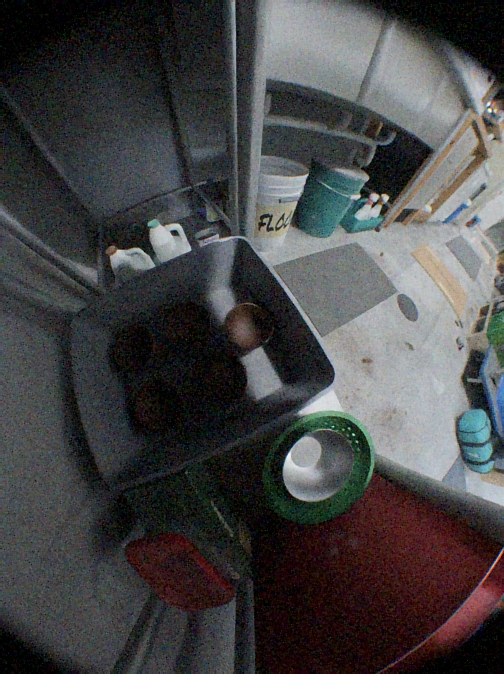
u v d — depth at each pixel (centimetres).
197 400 32.9
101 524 15.7
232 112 15.0
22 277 19.0
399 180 55.2
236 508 23.8
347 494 20.3
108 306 26.7
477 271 84.7
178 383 33.8
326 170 41.2
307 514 19.3
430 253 80.8
